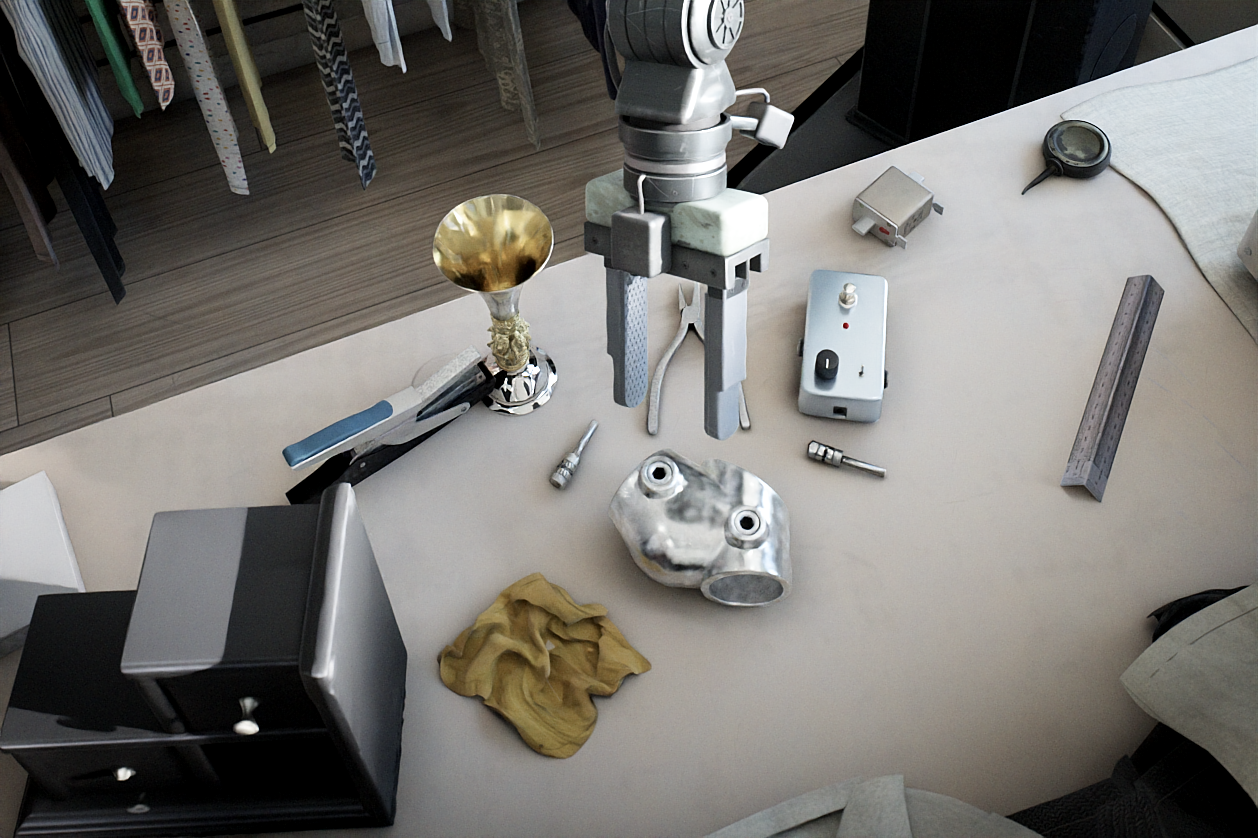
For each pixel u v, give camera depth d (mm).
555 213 2249
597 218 900
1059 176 1230
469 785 899
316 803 876
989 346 1113
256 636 759
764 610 972
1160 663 837
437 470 1052
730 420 887
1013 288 1150
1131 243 1178
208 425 1084
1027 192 1219
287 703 794
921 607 970
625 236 859
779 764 902
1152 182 1219
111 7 1802
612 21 854
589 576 992
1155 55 2137
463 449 1063
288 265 2192
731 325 870
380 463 1048
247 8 2367
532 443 1065
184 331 2113
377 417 1020
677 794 891
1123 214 1200
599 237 902
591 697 934
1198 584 976
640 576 991
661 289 1159
